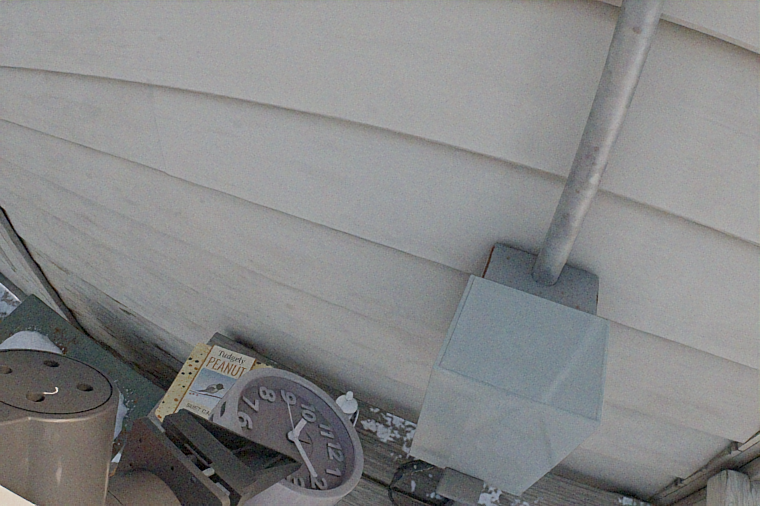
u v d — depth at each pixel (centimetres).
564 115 21.9
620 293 27.5
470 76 22.9
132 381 72.3
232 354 49.6
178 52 30.5
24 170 65.2
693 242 23.2
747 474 30.6
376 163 30.2
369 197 32.2
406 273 36.4
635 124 20.3
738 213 19.9
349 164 31.2
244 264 46.0
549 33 19.8
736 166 18.7
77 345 76.9
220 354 49.5
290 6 24.7
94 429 12.1
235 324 59.1
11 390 10.9
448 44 22.4
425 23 22.2
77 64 36.7
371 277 38.5
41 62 39.4
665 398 31.8
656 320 27.3
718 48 16.4
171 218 47.5
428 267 35.3
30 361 13.4
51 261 93.3
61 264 87.2
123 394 70.1
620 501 42.0
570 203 21.6
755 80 16.1
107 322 99.0
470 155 27.1
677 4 15.3
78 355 75.2
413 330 40.3
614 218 24.9
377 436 49.1
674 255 24.1
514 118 23.2
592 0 18.1
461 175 28.0
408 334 42.9
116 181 48.8
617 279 27.0
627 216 24.5
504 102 23.0
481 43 21.6
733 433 30.4
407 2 22.0
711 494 31.8
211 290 55.0
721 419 30.3
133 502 16.8
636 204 23.9
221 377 47.2
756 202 19.1
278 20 25.6
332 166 32.0
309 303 46.8
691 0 14.9
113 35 32.3
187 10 27.8
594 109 18.3
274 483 25.3
